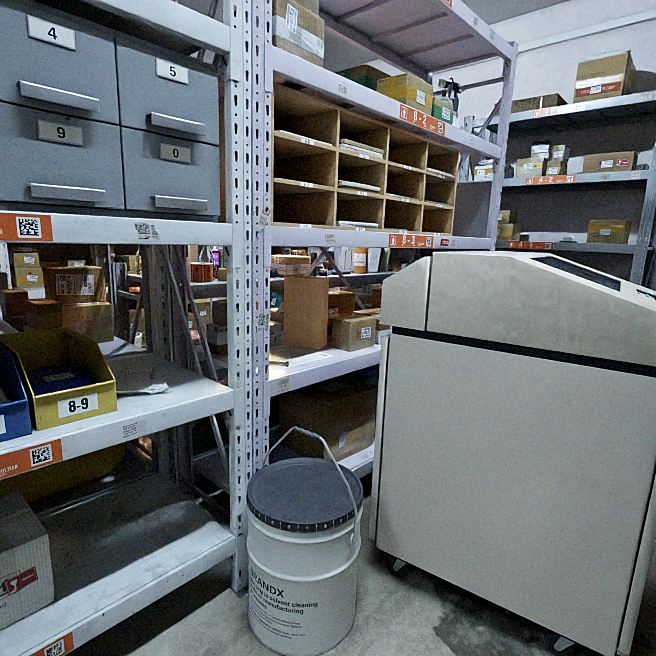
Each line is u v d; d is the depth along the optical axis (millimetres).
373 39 2018
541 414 1066
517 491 1129
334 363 1499
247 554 1347
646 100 2592
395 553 1376
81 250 3630
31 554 994
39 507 1402
